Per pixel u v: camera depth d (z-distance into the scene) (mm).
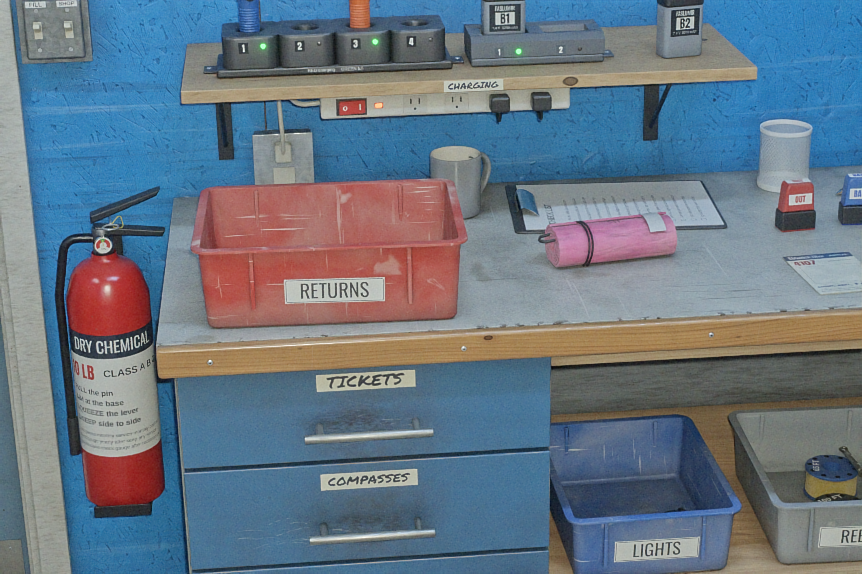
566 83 2478
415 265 2249
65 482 2946
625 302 2335
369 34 2481
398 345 2242
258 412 2279
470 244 2554
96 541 2993
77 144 2732
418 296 2268
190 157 2759
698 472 2635
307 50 2480
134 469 2787
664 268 2450
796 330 2291
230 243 2477
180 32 2684
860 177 2580
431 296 2270
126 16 2666
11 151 2709
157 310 2848
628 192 2750
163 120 2732
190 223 2661
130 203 2679
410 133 2780
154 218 2790
